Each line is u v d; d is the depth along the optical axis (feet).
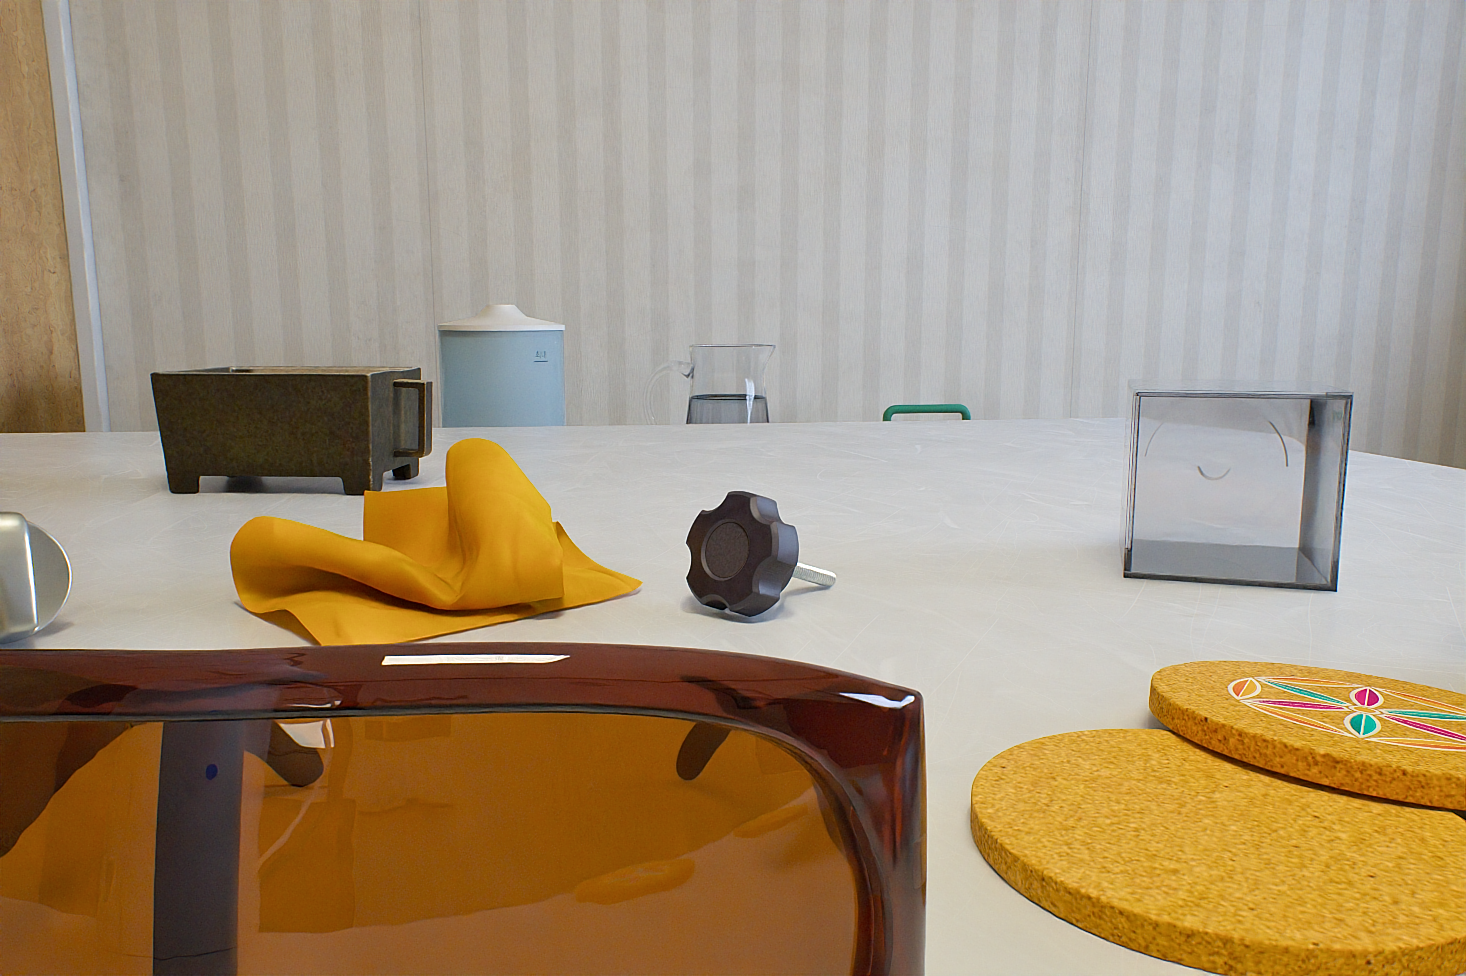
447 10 4.924
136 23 4.765
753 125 5.181
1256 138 5.532
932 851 0.743
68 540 1.778
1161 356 5.634
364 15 4.881
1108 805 0.760
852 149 5.261
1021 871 0.686
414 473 2.438
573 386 5.243
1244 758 0.820
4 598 1.165
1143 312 5.585
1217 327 5.652
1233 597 1.408
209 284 4.954
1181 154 5.491
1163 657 1.162
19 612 1.172
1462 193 5.727
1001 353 5.514
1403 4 5.534
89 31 4.745
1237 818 0.742
